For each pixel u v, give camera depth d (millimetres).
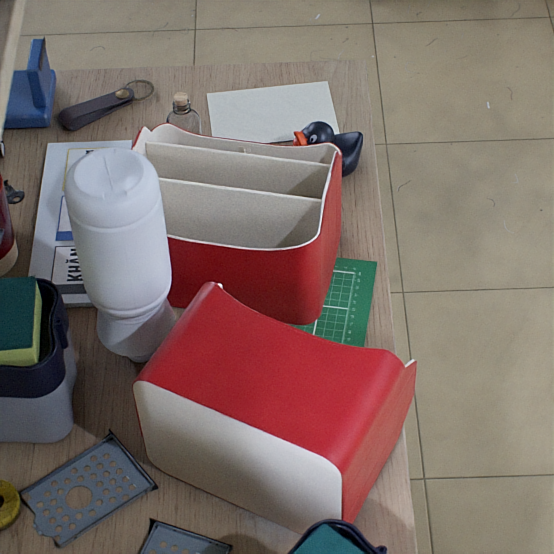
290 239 1288
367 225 1406
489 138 2600
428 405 2161
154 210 1113
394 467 1196
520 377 2195
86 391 1265
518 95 2686
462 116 2646
